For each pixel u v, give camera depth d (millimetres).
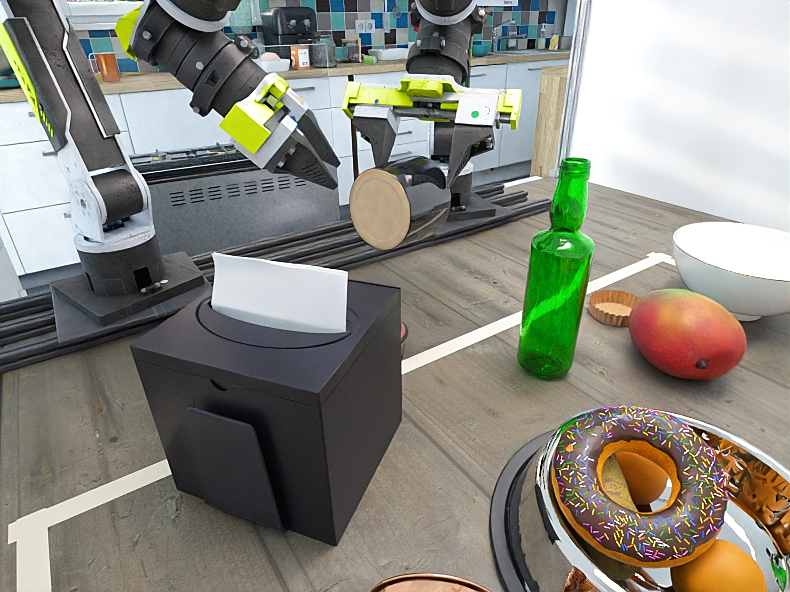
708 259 698
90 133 574
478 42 3938
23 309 672
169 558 362
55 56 552
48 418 495
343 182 3102
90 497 410
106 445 462
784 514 346
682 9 908
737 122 886
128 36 415
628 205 1024
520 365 557
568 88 1129
